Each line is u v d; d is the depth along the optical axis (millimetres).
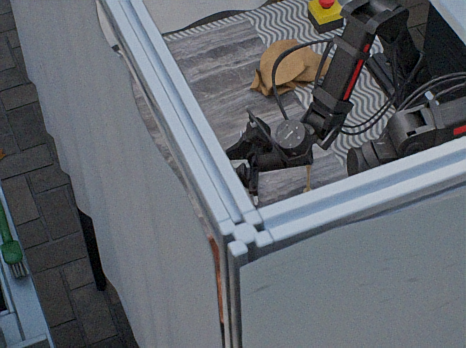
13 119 3567
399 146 1679
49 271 3147
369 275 988
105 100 1280
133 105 1082
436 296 1060
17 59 3766
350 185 945
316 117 2004
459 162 958
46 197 3335
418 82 2185
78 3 1265
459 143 974
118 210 1595
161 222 1105
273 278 929
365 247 949
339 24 2481
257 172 2018
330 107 1974
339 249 940
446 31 3335
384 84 2324
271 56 2335
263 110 2319
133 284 1615
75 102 1636
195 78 2393
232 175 957
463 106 1684
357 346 1091
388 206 941
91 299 3073
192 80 2389
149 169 1066
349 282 990
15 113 3586
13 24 3893
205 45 2466
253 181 2010
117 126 1292
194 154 976
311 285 969
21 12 2025
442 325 1118
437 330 1122
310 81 2359
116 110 1177
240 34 2487
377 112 2132
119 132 1220
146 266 1373
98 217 1867
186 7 2472
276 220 930
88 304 3062
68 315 3036
